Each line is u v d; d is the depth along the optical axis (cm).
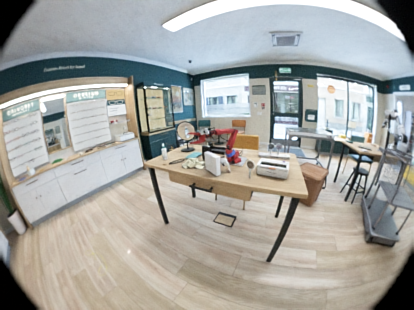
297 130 199.6
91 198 165.7
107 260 74.9
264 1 83.4
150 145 291.5
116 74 214.7
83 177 158.2
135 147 251.7
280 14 104.1
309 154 292.7
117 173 218.0
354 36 64.9
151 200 172.2
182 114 432.1
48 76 91.3
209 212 146.9
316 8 60.8
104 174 193.9
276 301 43.1
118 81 203.1
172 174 93.0
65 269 44.2
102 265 68.0
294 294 43.1
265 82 347.6
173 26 147.9
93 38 111.3
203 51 266.3
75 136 161.7
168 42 203.6
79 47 112.7
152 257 88.5
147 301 48.4
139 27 132.3
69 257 59.3
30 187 71.7
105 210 143.3
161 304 48.2
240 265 79.8
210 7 108.0
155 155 307.7
